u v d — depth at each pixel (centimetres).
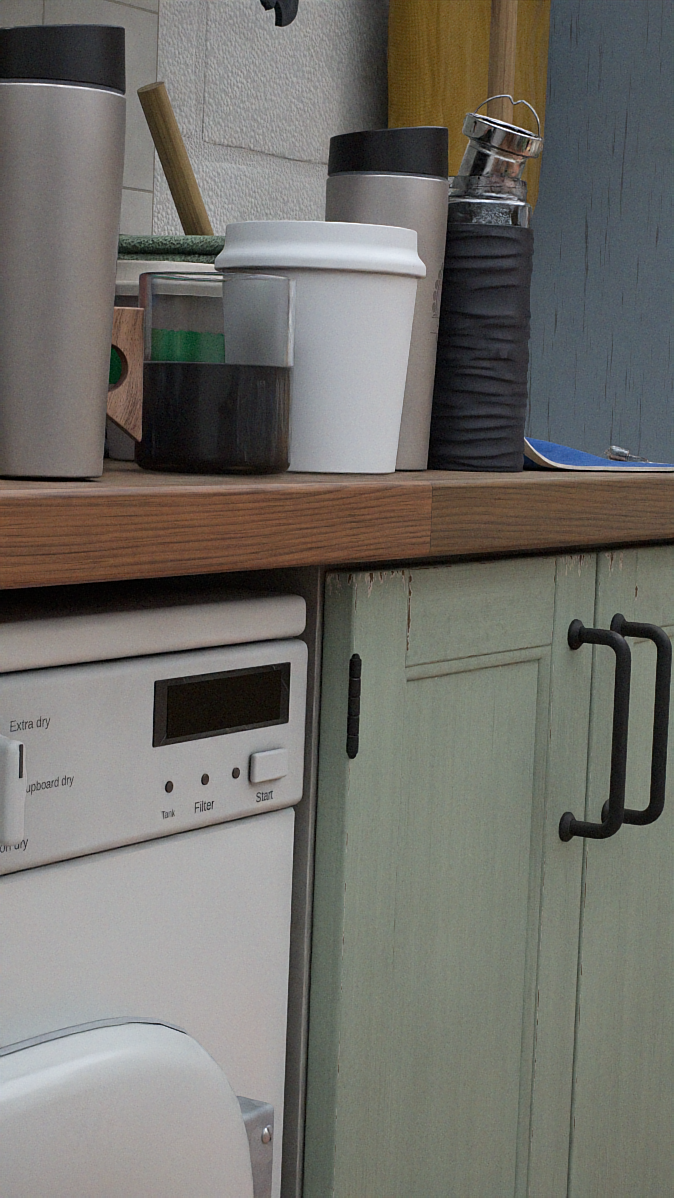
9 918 98.4
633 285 243.8
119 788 103.4
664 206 241.4
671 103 240.3
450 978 129.8
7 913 98.3
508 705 133.2
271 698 113.2
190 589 116.4
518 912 136.4
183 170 183.7
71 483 97.9
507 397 136.5
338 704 117.5
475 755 130.2
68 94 96.7
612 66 243.7
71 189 97.2
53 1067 96.5
